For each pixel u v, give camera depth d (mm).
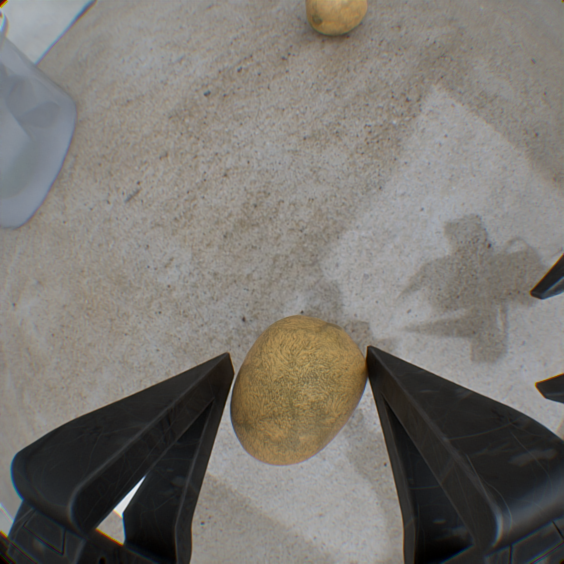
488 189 154
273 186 173
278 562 158
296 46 176
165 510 57
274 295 169
